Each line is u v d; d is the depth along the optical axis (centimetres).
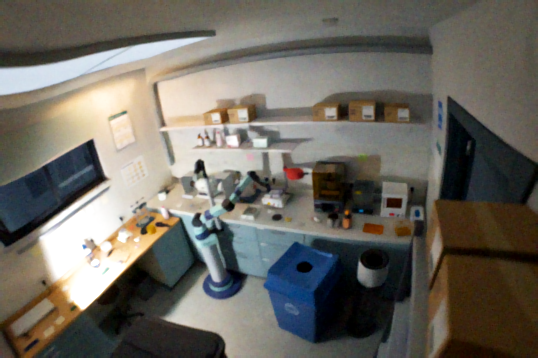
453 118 130.5
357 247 221.1
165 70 295.5
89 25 49.6
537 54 50.6
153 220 308.3
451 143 137.8
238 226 271.0
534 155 50.1
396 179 240.5
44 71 66.4
